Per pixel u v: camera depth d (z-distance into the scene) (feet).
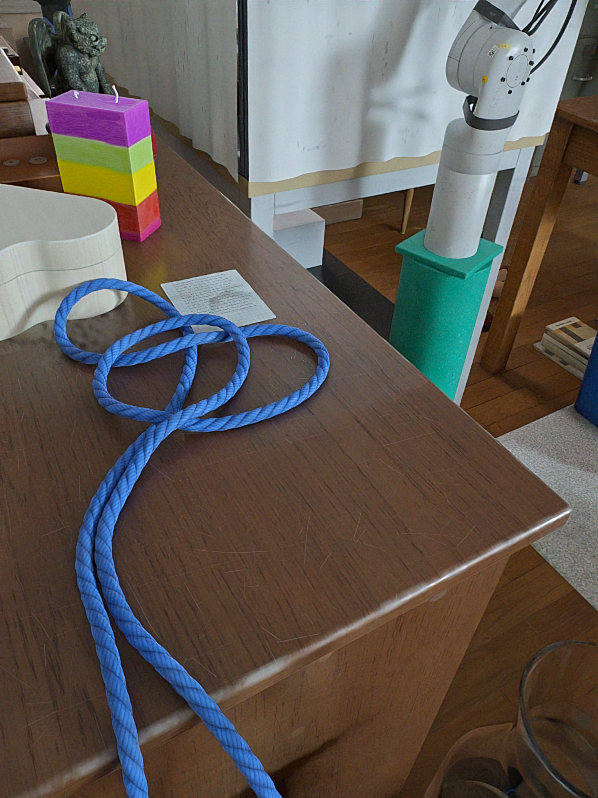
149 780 1.247
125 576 1.215
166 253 2.232
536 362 6.625
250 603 1.184
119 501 1.317
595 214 9.745
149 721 1.012
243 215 2.509
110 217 1.836
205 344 1.818
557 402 6.127
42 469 1.416
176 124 3.814
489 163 3.038
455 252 3.342
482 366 6.490
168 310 1.879
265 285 2.094
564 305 7.563
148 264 2.164
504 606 4.363
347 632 1.161
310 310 1.988
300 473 1.447
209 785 1.443
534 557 4.695
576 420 5.904
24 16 7.625
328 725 1.631
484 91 2.784
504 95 2.823
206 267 2.168
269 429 1.555
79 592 1.184
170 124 3.936
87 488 1.380
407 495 1.411
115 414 1.569
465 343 3.706
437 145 3.688
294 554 1.274
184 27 3.255
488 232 4.620
